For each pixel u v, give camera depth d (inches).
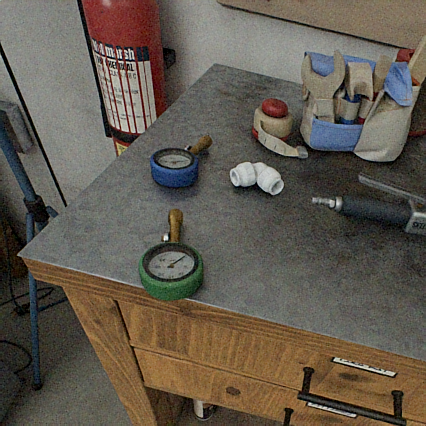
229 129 21.80
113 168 17.46
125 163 17.88
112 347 19.38
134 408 26.80
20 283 53.22
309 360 16.05
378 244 16.71
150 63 26.45
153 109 28.91
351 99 17.88
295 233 16.33
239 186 18.07
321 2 24.55
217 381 19.89
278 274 14.48
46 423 41.35
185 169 16.68
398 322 13.78
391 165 21.92
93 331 18.39
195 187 17.45
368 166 21.36
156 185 17.09
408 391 16.30
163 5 27.24
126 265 13.59
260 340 15.63
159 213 15.81
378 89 18.69
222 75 27.18
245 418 38.25
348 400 18.46
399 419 15.58
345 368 15.92
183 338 16.95
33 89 34.75
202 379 20.12
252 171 17.30
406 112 20.06
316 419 21.06
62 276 13.74
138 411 27.16
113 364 21.17
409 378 15.44
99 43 24.89
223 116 22.80
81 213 15.07
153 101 28.47
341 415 19.88
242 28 27.31
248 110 23.91
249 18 26.73
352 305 14.00
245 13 26.55
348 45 26.72
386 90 18.90
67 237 14.07
